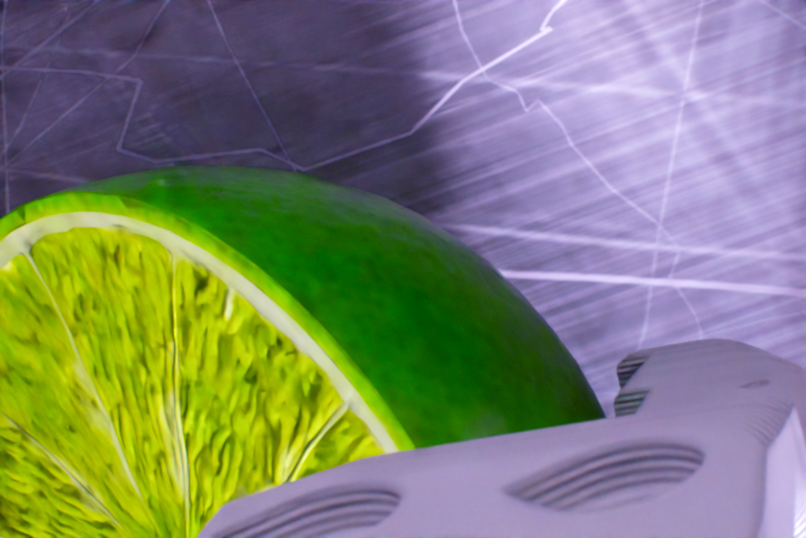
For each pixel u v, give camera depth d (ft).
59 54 0.533
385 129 0.528
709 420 0.237
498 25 0.524
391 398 0.388
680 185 0.524
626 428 0.249
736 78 0.521
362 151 0.529
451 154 0.527
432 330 0.404
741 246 0.524
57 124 0.535
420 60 0.526
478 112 0.526
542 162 0.526
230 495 0.429
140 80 0.532
